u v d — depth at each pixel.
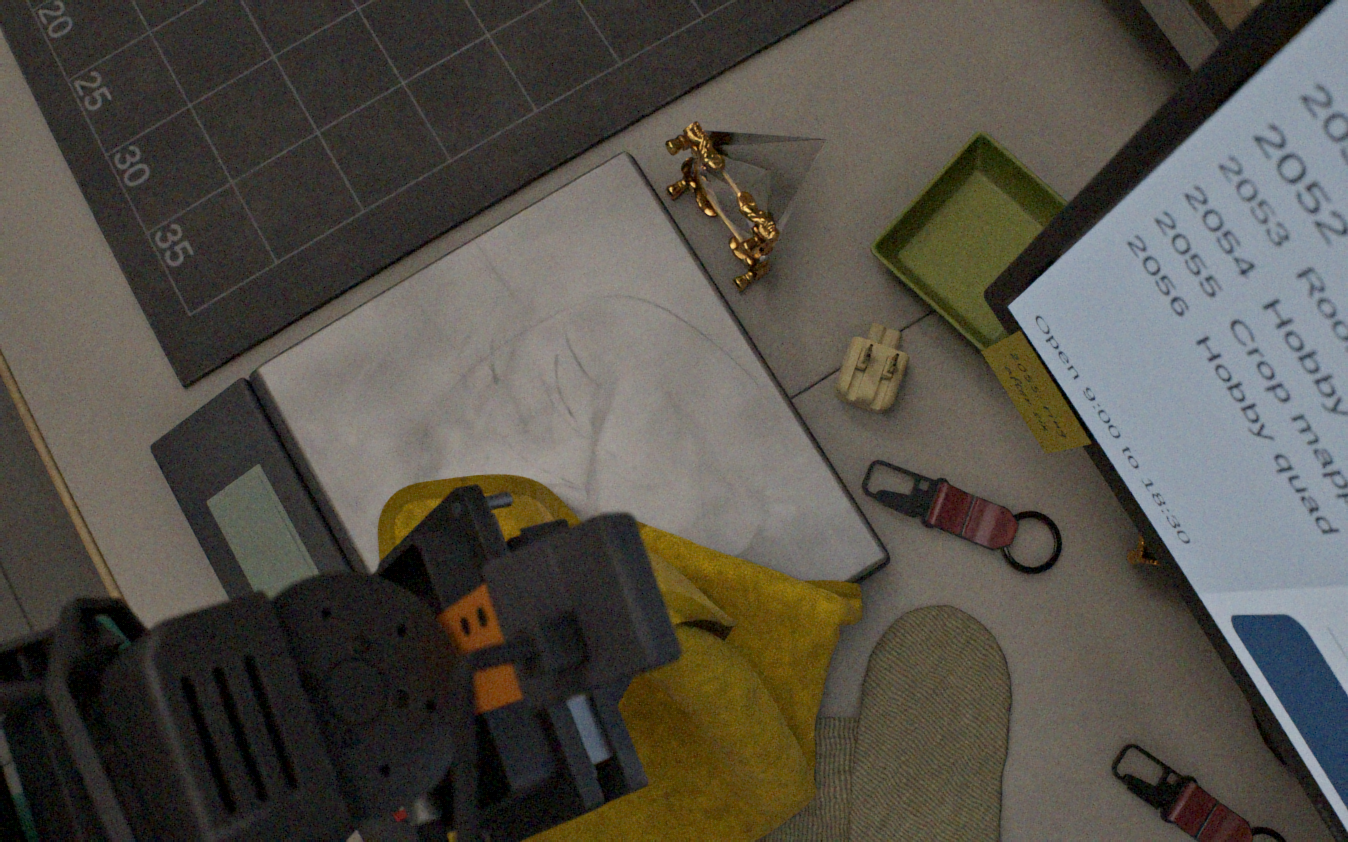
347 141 0.595
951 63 0.606
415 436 0.532
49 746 0.263
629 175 0.554
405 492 0.524
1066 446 0.464
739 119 0.601
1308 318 0.278
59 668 0.252
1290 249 0.270
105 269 0.588
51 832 0.280
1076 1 0.613
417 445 0.532
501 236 0.548
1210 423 0.350
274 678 0.250
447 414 0.534
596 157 0.597
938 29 0.610
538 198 0.594
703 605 0.426
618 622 0.260
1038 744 0.547
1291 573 0.352
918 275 0.581
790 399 0.547
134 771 0.253
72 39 0.606
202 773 0.233
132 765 0.253
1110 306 0.368
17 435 1.504
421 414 0.534
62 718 0.247
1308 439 0.305
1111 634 0.556
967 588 0.560
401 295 0.544
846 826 0.536
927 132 0.600
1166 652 0.554
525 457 0.531
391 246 0.585
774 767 0.481
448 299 0.543
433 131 0.596
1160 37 0.609
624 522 0.270
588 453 0.531
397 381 0.537
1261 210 0.272
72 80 0.602
